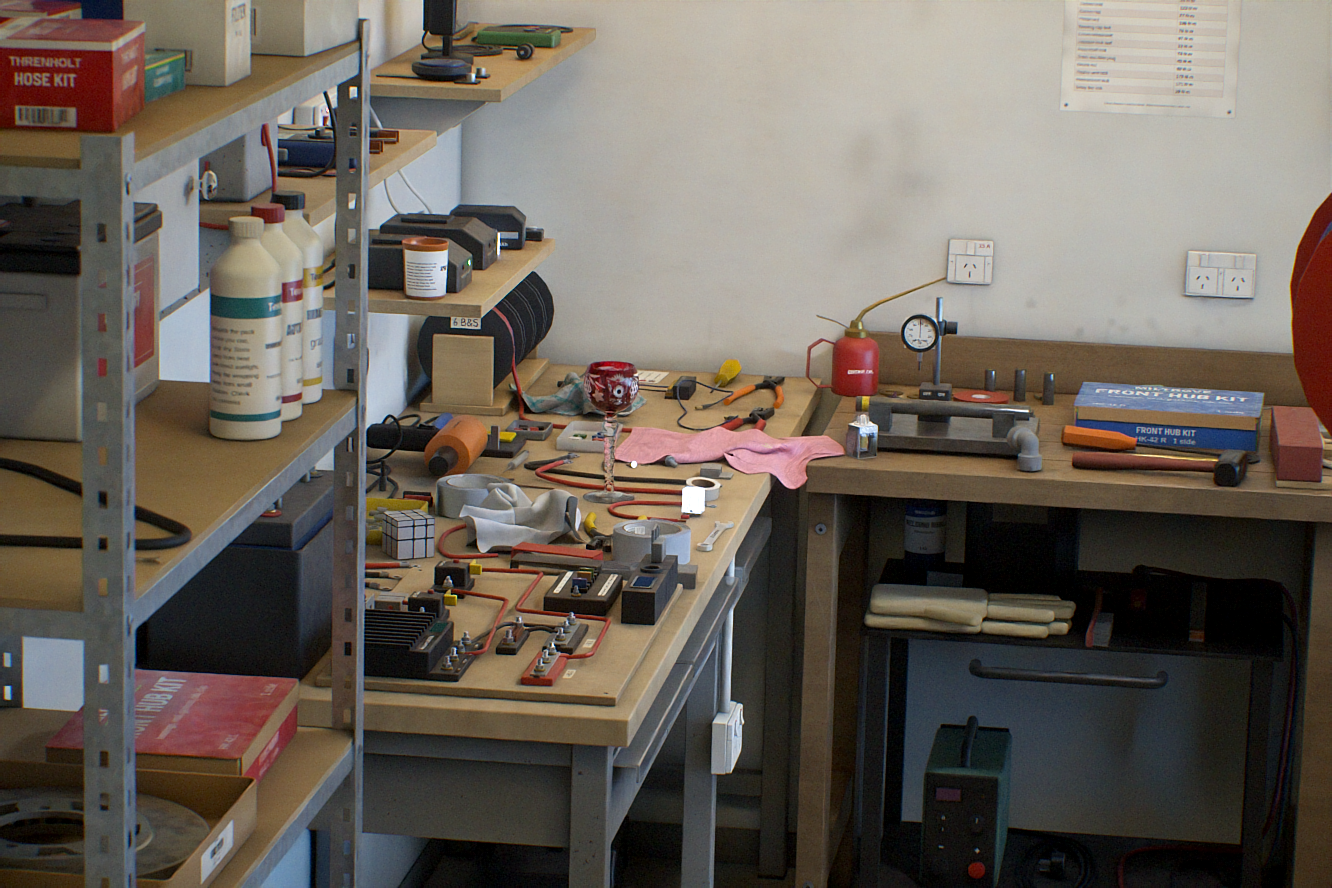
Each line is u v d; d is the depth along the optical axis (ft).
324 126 18.206
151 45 12.344
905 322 20.845
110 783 11.154
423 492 19.492
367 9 20.181
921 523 22.195
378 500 19.248
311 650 16.442
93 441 10.948
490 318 21.521
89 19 11.740
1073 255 22.470
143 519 12.040
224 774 13.254
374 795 16.371
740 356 22.863
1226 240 22.331
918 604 21.026
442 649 16.502
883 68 22.397
